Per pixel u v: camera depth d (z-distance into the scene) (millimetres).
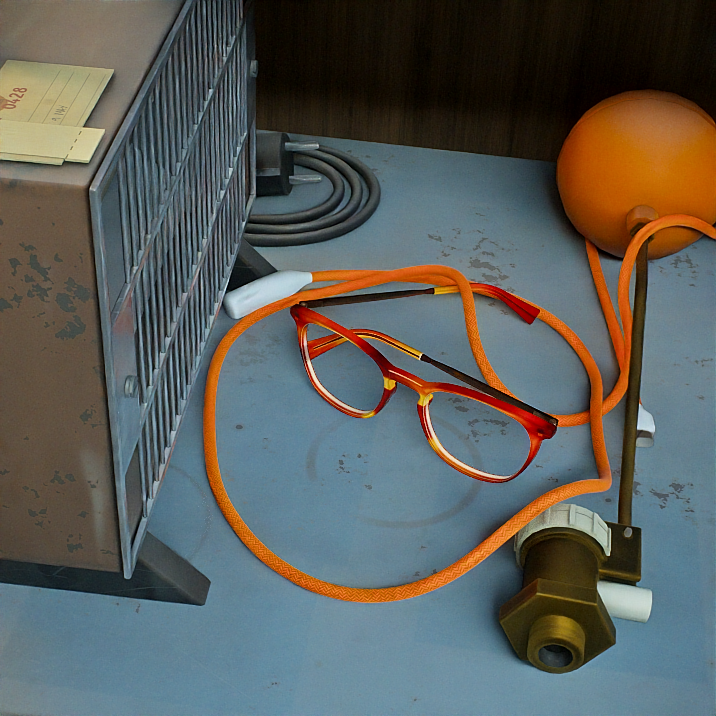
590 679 516
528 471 605
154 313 496
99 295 420
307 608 537
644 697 510
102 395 448
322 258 730
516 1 808
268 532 569
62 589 538
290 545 564
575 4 804
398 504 585
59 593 538
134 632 524
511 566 560
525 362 667
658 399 649
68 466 469
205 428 610
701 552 571
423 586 525
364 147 826
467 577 554
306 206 770
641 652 527
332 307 696
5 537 494
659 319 699
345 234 749
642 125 683
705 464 614
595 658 524
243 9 624
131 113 433
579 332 688
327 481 595
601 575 536
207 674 510
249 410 630
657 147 678
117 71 455
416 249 741
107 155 412
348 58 846
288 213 752
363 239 746
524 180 803
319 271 702
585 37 816
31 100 433
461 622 535
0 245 415
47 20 484
